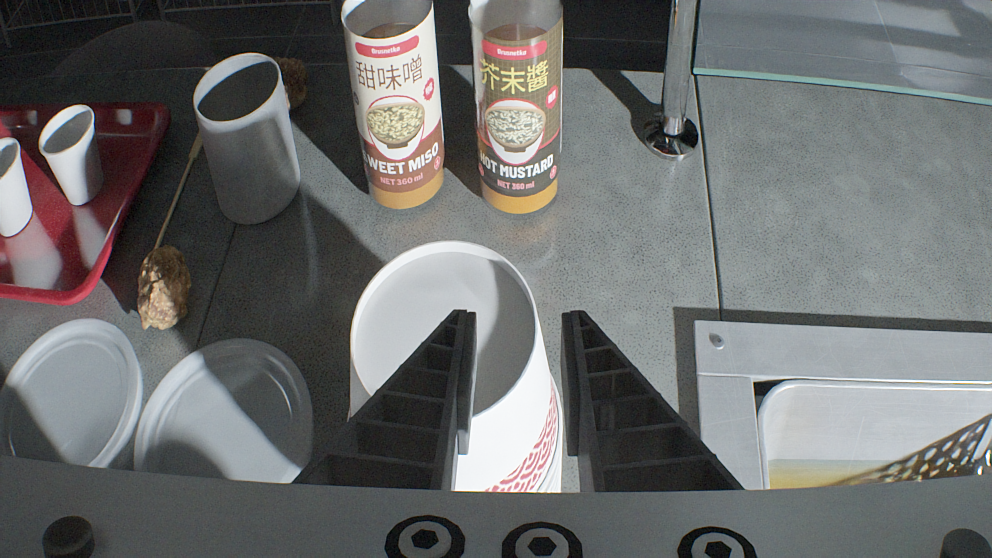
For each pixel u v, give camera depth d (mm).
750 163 606
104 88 706
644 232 570
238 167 559
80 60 1063
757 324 512
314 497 89
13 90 722
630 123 636
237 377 514
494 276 413
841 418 500
